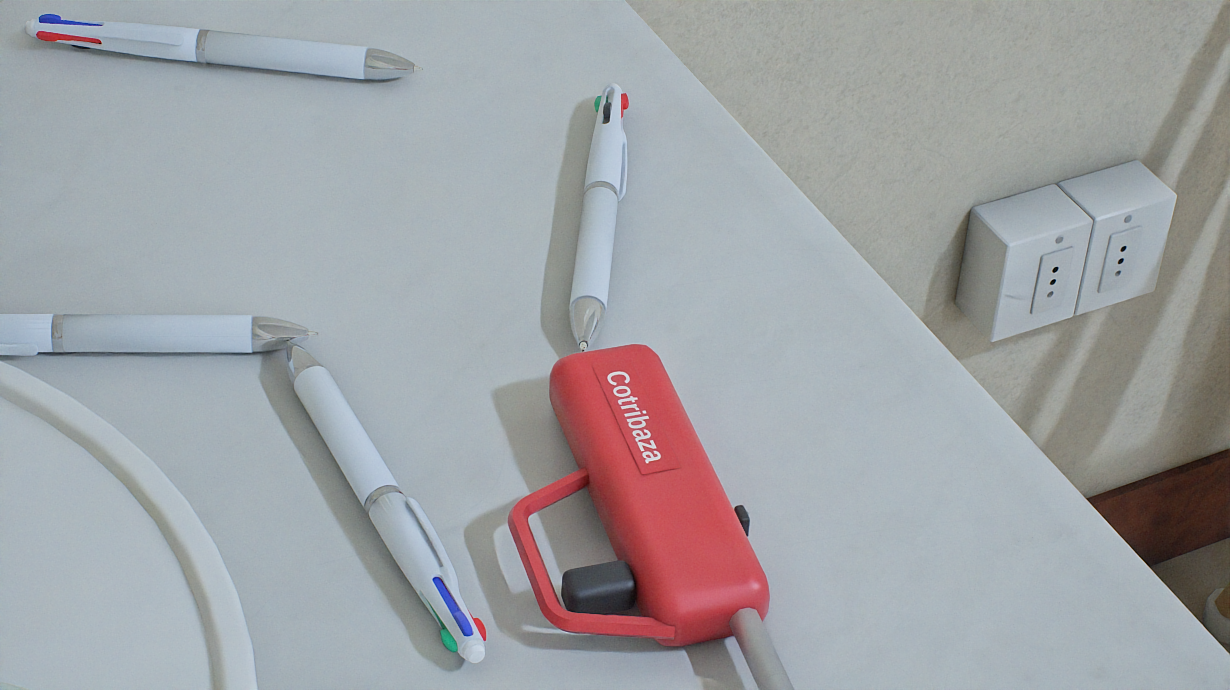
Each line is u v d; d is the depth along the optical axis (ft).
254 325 2.555
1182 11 4.775
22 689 1.423
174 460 2.449
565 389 2.461
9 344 2.532
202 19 3.058
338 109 2.923
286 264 2.694
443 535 2.384
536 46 3.044
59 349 2.548
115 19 3.050
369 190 2.803
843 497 2.449
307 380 2.491
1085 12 4.649
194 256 2.698
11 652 1.754
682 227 2.775
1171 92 4.907
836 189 4.625
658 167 2.861
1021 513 2.442
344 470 2.413
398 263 2.704
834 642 2.298
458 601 2.269
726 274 2.714
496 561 2.361
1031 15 4.585
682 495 2.337
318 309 2.638
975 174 4.782
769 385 2.574
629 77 3.000
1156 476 5.705
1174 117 4.959
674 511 2.319
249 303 2.641
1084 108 4.814
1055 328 5.198
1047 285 4.858
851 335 2.642
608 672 2.258
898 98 4.554
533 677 2.249
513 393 2.547
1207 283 5.353
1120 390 5.444
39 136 2.856
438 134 2.893
